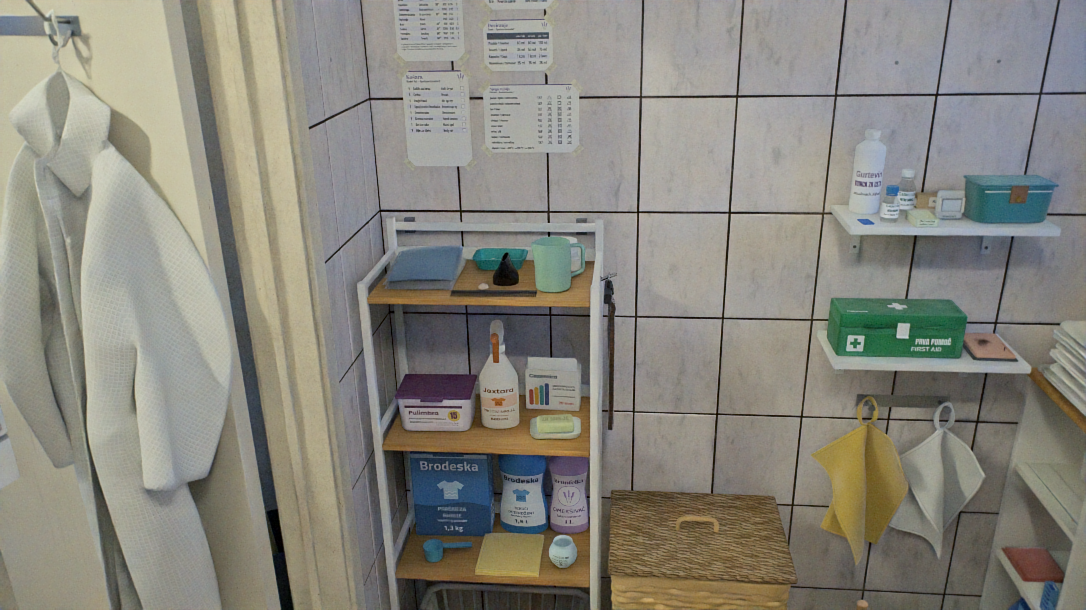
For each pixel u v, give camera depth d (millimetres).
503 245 1980
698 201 1898
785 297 1960
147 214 1452
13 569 2025
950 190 1723
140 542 1551
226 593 1791
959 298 1922
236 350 1581
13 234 1386
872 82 1770
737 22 1752
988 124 1779
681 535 1987
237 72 1395
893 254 1899
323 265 1577
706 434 2112
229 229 2032
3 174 1575
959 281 1908
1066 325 1829
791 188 1867
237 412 1603
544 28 1791
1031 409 1976
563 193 1920
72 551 1921
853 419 2059
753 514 2059
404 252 1925
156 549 1563
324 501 1711
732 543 1956
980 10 1701
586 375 2083
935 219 1689
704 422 2100
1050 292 1897
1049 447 2007
